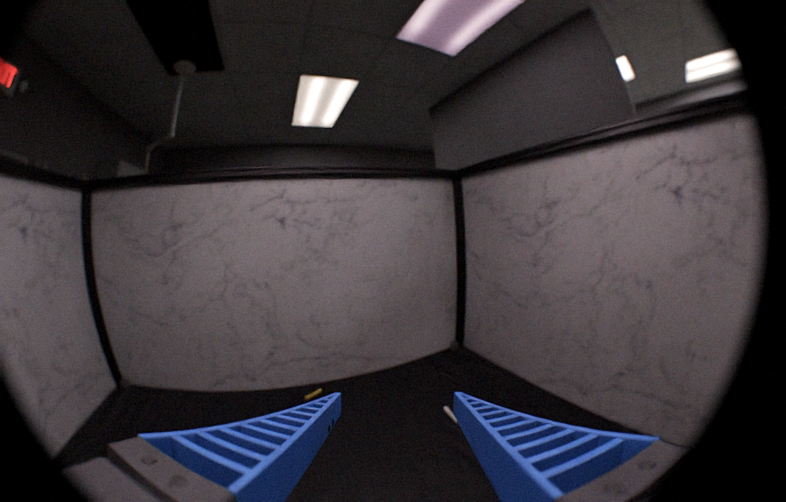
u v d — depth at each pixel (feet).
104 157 4.651
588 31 2.690
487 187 2.616
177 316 1.891
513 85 5.061
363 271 2.631
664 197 0.808
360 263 2.624
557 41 3.493
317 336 2.414
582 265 1.498
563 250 1.693
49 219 0.922
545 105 4.307
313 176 2.489
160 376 1.704
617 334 1.081
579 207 1.534
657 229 0.868
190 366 1.873
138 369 1.598
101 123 4.218
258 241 2.266
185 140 8.962
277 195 2.353
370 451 1.338
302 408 0.309
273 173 2.255
